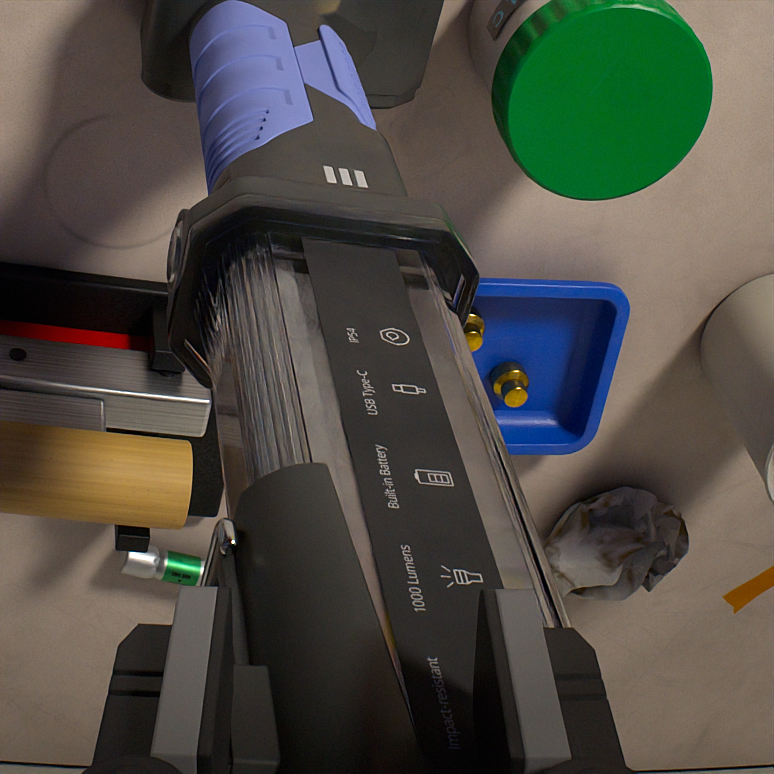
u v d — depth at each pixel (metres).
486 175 0.513
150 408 0.481
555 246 0.530
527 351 0.545
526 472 0.576
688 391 0.568
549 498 0.583
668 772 0.683
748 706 0.661
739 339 0.528
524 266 0.532
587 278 0.537
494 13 0.461
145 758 0.150
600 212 0.525
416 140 0.504
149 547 0.563
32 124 0.485
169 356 0.487
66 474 0.434
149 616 0.587
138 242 0.509
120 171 0.496
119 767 0.146
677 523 0.588
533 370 0.549
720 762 0.678
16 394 0.469
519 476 0.576
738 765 0.681
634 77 0.432
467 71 0.494
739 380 0.519
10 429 0.439
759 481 0.595
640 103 0.436
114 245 0.508
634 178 0.447
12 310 0.506
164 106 0.487
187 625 0.176
